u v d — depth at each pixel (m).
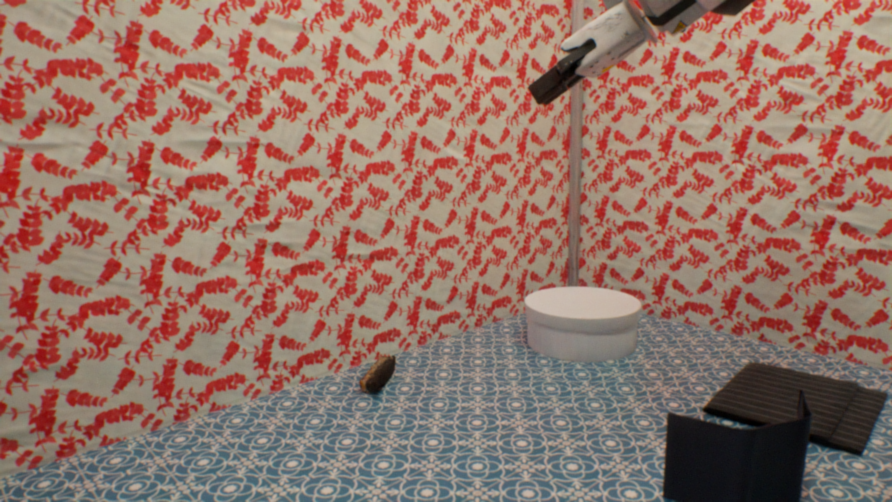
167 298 0.903
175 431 0.910
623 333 1.150
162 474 0.796
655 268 1.378
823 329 1.140
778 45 1.127
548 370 1.109
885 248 1.048
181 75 0.875
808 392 0.966
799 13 1.093
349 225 1.095
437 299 1.258
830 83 1.074
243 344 0.991
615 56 0.833
